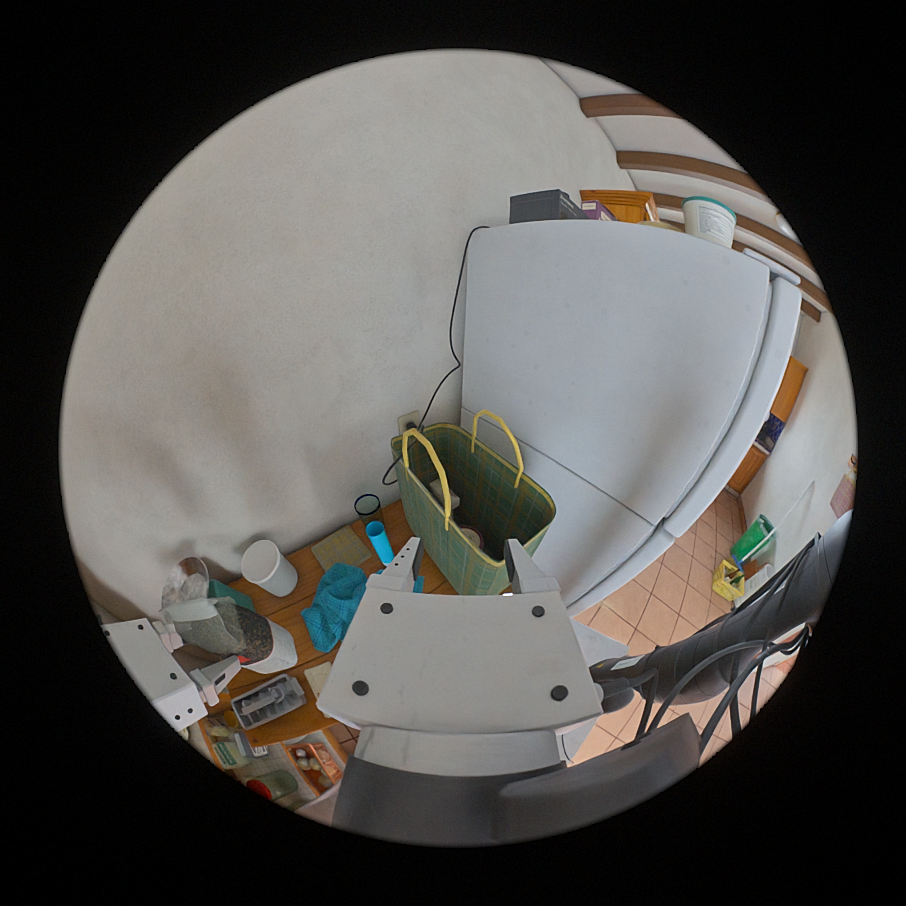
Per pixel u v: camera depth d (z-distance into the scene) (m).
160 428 0.200
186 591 0.213
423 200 0.331
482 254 0.413
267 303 0.279
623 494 0.387
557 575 0.630
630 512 0.383
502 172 0.358
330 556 0.561
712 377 0.192
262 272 0.239
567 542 0.555
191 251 0.111
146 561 0.181
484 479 0.532
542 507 0.399
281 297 0.292
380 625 0.076
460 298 0.559
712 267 0.119
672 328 0.217
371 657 0.060
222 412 0.305
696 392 0.222
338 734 0.452
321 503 0.583
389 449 0.668
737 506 1.590
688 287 0.167
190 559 0.259
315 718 0.202
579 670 0.051
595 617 1.059
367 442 0.603
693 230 0.135
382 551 0.489
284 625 0.371
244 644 0.097
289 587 0.461
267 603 0.403
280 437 0.426
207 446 0.300
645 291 0.224
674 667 0.098
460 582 0.428
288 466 0.468
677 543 1.398
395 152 0.211
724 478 0.208
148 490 0.193
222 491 0.356
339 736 0.443
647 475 0.334
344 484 0.612
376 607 0.086
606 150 0.400
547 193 0.256
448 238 0.431
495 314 0.470
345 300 0.382
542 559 0.664
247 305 0.253
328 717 0.213
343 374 0.468
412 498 0.481
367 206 0.280
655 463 0.315
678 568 1.202
